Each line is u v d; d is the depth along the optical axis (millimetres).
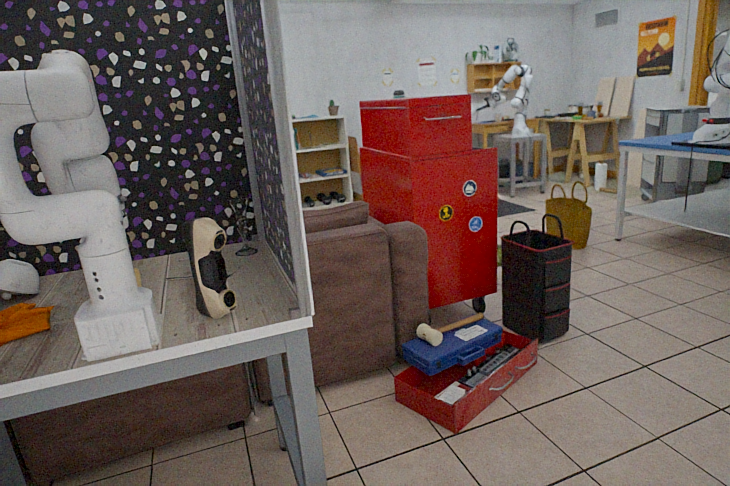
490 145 5772
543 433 1608
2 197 717
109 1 1171
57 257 1269
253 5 953
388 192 2382
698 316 2292
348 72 4928
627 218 3977
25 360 823
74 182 902
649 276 2796
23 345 879
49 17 1135
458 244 2271
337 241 1772
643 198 4501
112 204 808
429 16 5096
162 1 1213
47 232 762
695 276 2746
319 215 1933
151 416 1572
